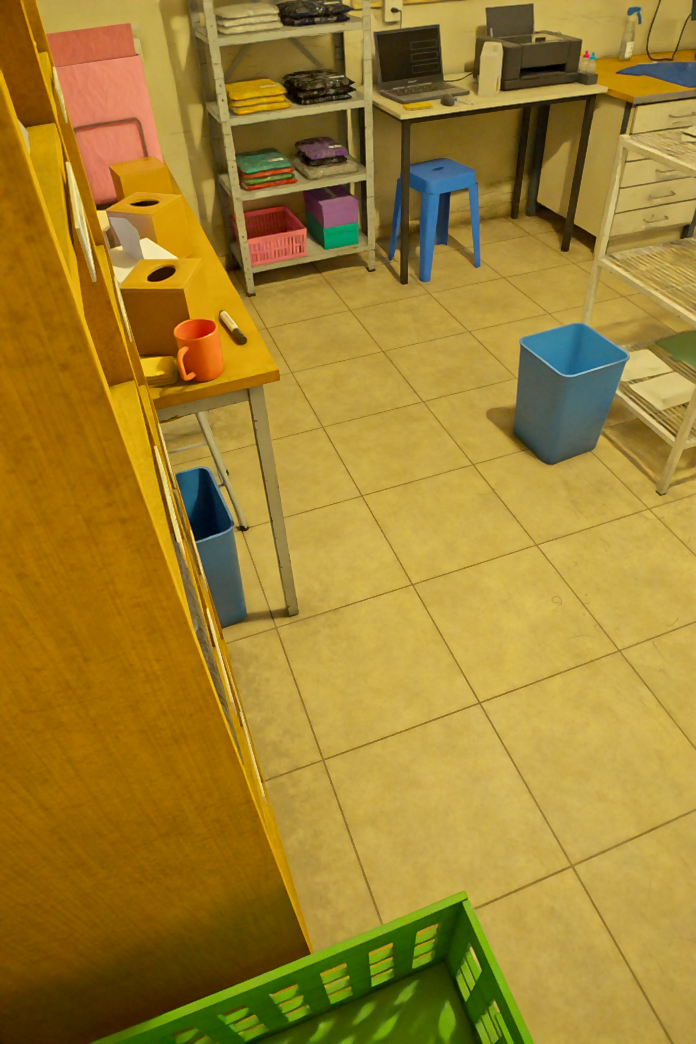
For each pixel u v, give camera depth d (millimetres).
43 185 396
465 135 3374
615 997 1151
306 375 2651
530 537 1963
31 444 260
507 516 2030
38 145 464
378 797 1435
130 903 591
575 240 3473
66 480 277
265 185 2888
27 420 253
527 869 1315
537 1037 1117
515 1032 592
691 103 2856
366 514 2066
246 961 839
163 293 1202
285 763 1501
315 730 1556
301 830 1393
